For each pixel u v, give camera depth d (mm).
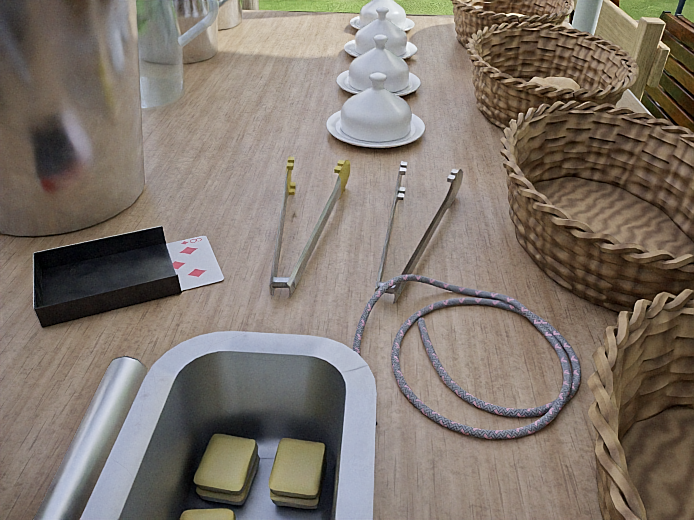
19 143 415
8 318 396
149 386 268
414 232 492
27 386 349
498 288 434
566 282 427
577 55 747
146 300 411
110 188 481
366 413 258
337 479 245
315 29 977
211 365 289
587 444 325
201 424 300
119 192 492
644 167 531
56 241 470
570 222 379
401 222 504
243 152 605
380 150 615
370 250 469
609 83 688
